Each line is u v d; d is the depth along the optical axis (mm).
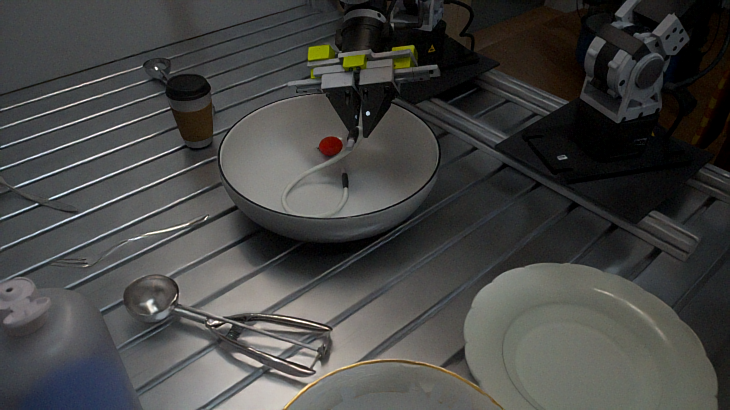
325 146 849
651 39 702
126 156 886
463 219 778
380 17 743
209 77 1096
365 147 888
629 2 736
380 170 845
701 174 819
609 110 767
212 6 1225
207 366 595
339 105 732
